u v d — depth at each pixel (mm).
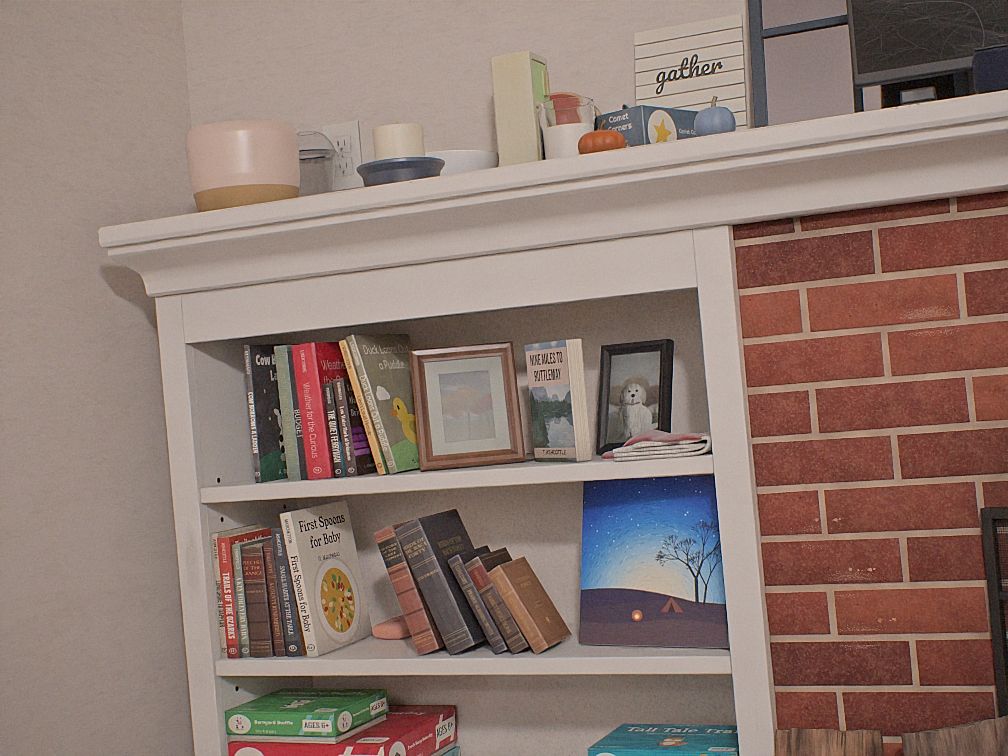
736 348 2040
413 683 2581
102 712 2393
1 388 2247
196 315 2387
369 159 2606
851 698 2012
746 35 2337
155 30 2674
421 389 2308
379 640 2450
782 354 2036
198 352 2429
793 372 2031
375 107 2599
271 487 2344
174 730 2557
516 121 2311
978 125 1810
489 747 2527
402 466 2306
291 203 2173
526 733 2500
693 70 2345
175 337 2404
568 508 2458
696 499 2168
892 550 1985
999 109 1782
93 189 2481
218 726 2395
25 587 2258
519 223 2127
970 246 1935
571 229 2107
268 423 2420
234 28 2708
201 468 2410
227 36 2714
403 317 2240
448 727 2503
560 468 2151
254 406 2388
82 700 2352
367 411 2302
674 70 2358
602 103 2434
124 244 2308
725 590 2056
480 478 2201
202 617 2399
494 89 2322
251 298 2345
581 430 2176
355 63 2612
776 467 2044
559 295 2140
